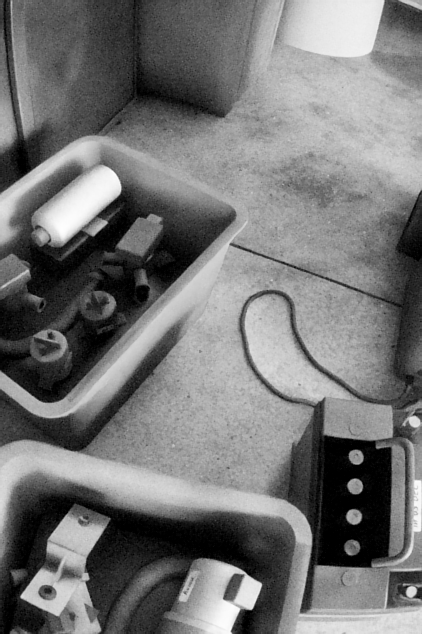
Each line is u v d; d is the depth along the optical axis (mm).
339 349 1018
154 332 804
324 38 1691
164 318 806
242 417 919
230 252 1137
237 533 662
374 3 1583
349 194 1286
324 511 647
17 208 857
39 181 873
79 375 786
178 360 974
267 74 1606
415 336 904
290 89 1562
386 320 1069
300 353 1005
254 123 1427
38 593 533
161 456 865
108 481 613
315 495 676
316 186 1291
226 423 910
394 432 737
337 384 973
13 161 977
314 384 969
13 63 807
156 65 1344
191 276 760
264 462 874
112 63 1139
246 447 887
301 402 938
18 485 638
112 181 882
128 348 684
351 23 1634
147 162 899
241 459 874
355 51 1753
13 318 833
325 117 1485
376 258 1167
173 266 922
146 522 695
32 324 830
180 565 606
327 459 690
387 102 1591
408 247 1175
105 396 776
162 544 642
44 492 685
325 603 575
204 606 512
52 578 562
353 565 606
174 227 958
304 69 1656
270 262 1130
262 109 1474
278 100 1514
